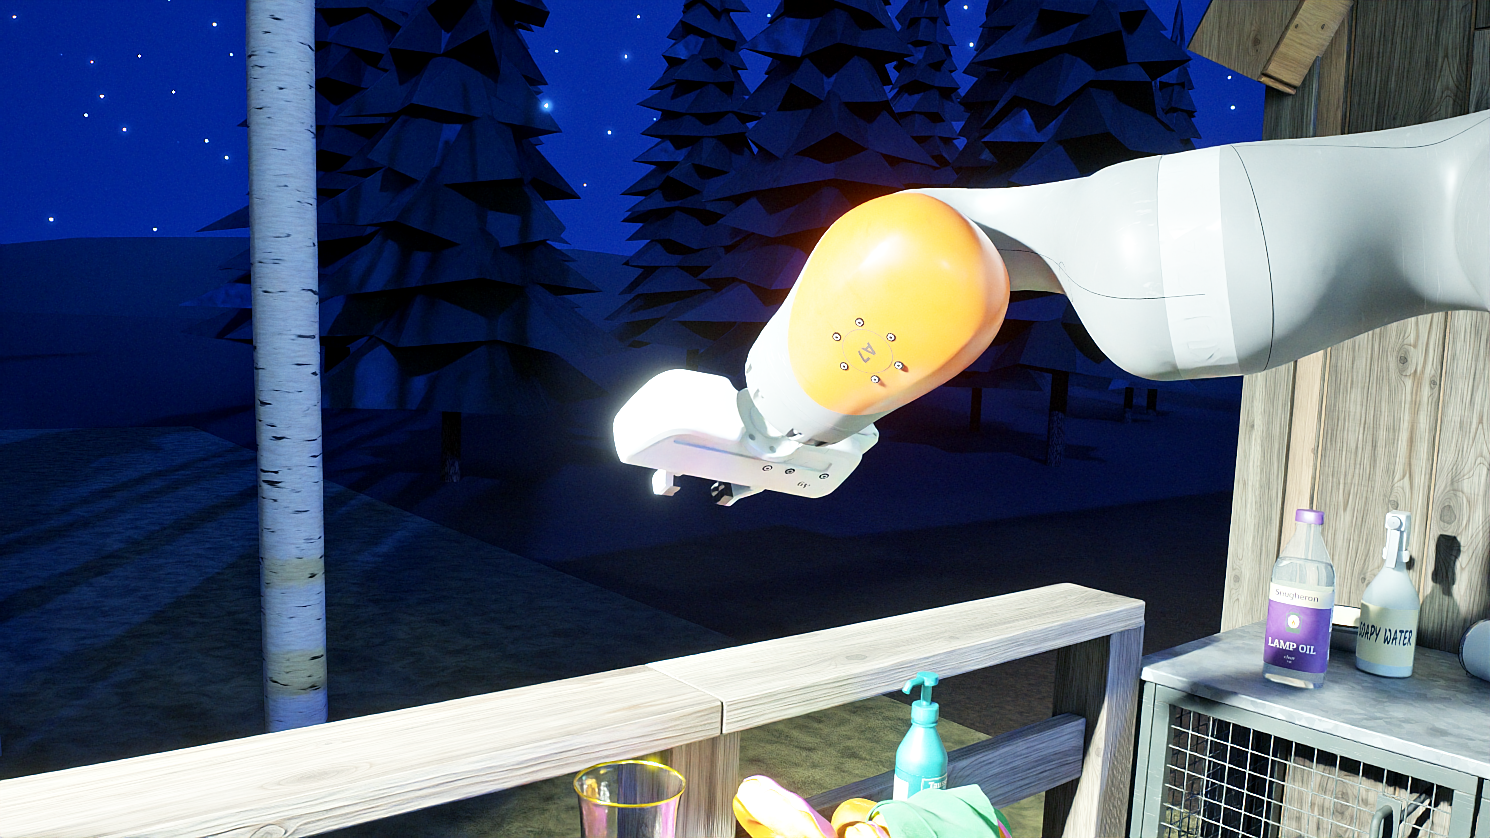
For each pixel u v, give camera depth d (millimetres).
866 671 1202
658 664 1174
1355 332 628
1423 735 1365
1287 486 1968
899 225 672
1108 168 665
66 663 3967
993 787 1466
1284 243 583
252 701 3711
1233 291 595
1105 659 1574
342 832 2814
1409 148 609
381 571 5678
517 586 5519
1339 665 1667
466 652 4397
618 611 5145
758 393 786
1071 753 1582
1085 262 648
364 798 845
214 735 3395
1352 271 594
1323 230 585
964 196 772
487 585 5507
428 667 4184
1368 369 1860
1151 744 1633
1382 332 1841
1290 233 583
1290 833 1972
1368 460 1863
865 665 1207
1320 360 1918
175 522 6627
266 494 2804
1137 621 1562
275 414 2766
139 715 3516
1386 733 1368
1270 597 1570
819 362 731
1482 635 1590
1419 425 1799
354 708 3706
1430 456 1787
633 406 821
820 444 804
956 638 1332
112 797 783
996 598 1547
